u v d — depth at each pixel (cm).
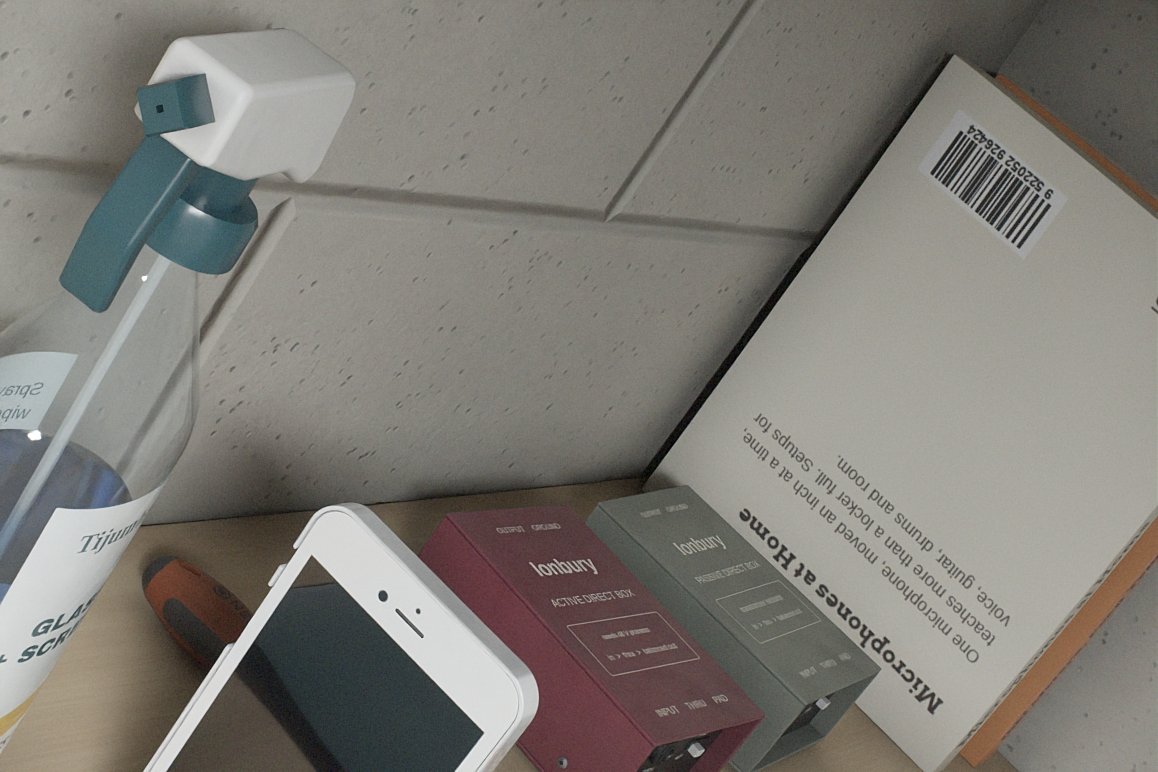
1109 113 102.2
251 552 81.8
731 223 96.5
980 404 96.6
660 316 98.1
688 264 96.3
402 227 77.8
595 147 83.4
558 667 78.8
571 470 103.2
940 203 98.1
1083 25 103.1
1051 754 103.1
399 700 53.7
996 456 96.0
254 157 49.2
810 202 100.9
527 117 78.5
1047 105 101.5
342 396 83.2
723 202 94.5
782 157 95.5
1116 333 92.6
